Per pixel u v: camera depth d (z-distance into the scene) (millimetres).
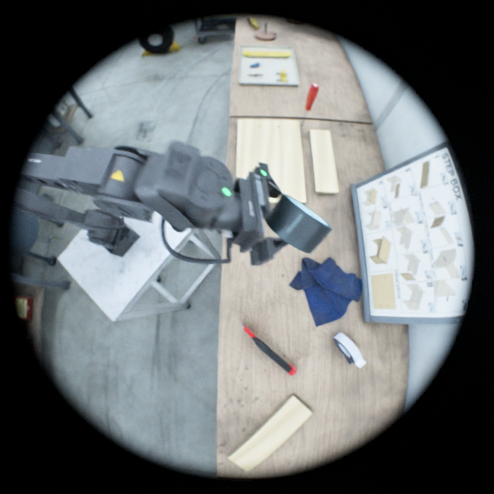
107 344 1424
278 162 723
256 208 270
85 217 481
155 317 1467
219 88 1980
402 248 525
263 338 604
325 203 702
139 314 768
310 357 588
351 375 570
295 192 694
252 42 932
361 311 614
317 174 709
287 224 292
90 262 663
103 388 1345
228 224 275
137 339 1431
